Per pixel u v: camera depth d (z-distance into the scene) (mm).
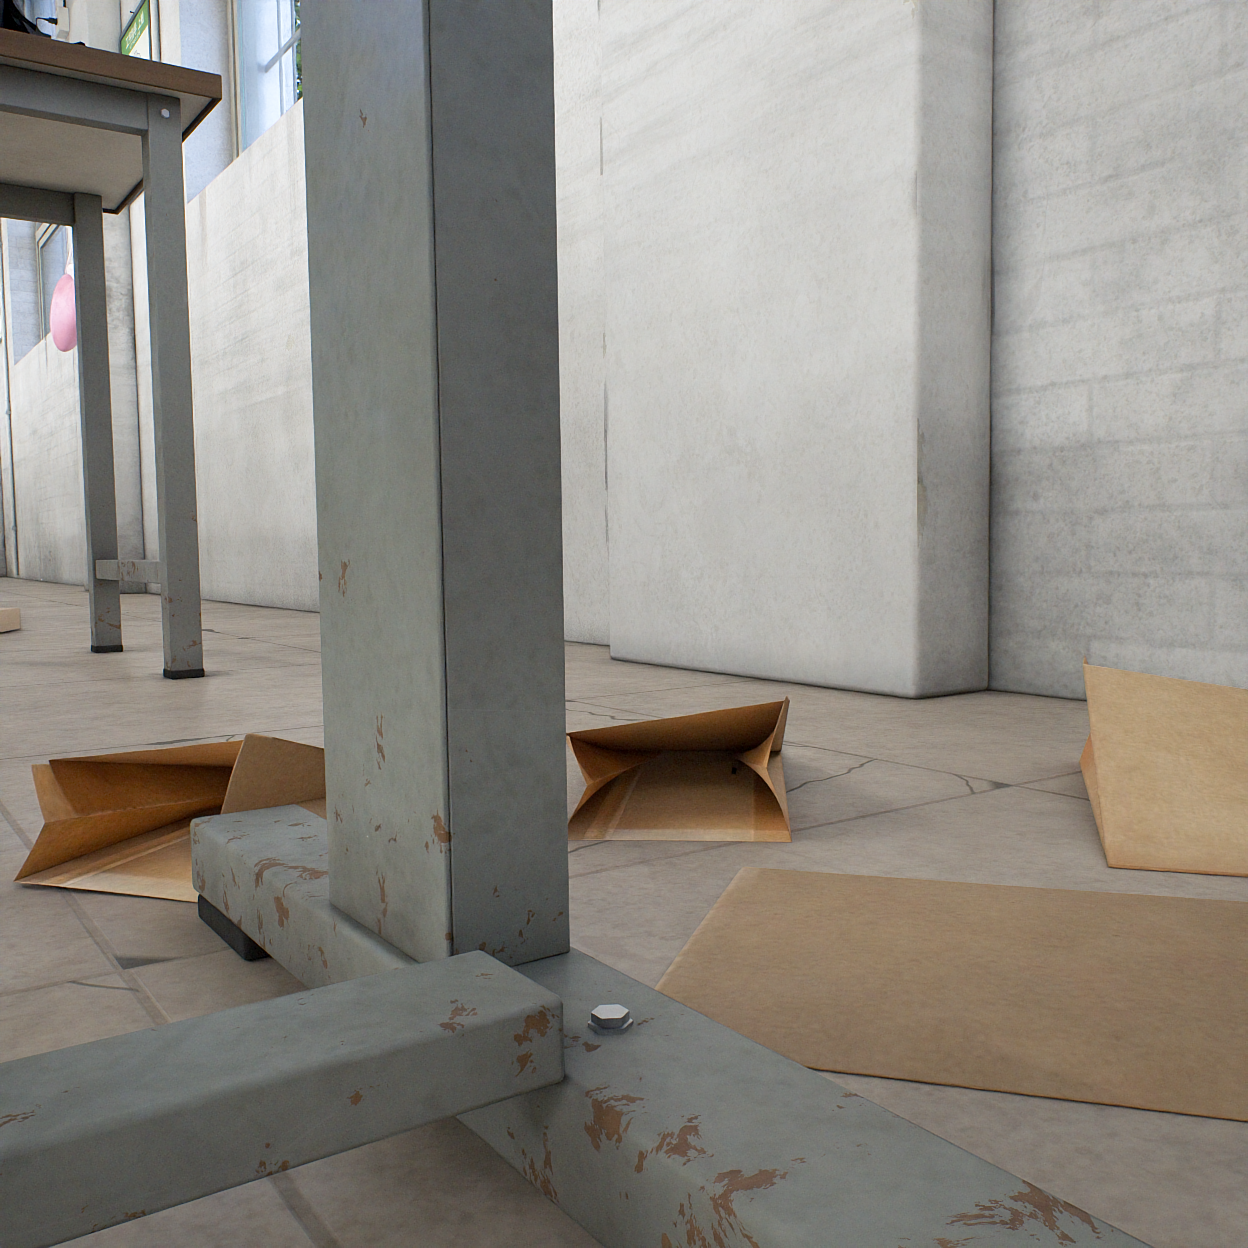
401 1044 236
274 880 426
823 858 604
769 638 1366
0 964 467
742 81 1353
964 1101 341
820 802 733
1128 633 1121
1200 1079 347
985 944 457
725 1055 272
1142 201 1087
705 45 1404
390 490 334
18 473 6953
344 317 355
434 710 317
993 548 1244
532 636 329
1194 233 1048
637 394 1556
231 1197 297
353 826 371
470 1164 311
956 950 451
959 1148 230
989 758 871
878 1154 227
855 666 1255
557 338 329
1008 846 622
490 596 321
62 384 5629
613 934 492
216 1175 215
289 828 499
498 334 318
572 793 770
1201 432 1052
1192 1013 388
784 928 487
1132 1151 312
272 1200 295
